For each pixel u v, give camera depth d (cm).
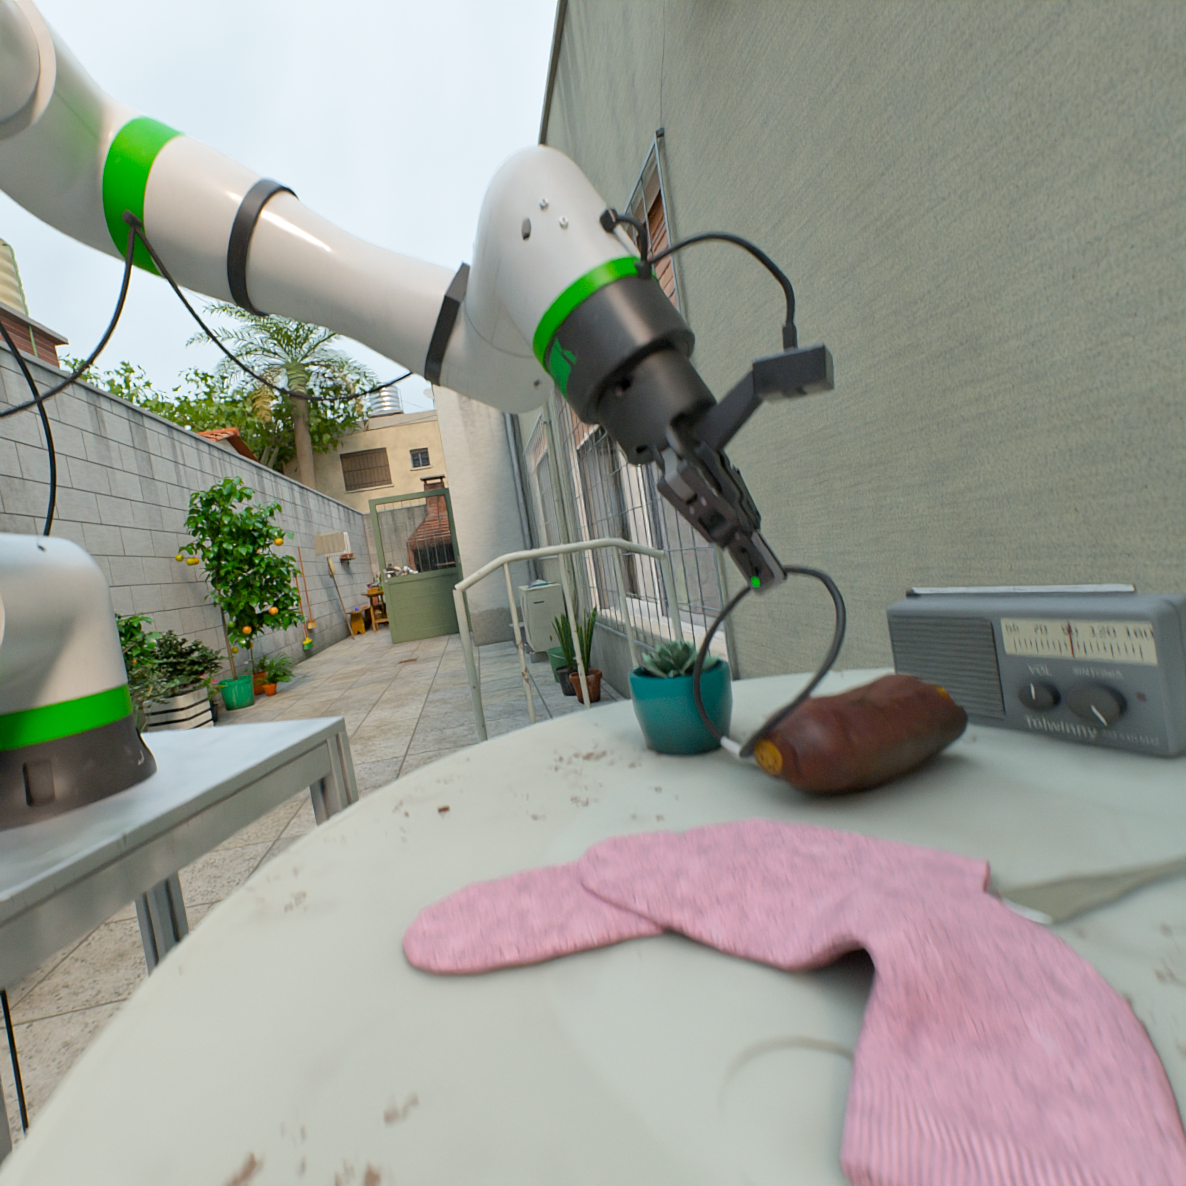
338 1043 23.2
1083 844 28.4
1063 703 39.0
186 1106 21.6
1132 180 63.6
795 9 110.0
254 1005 26.2
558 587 510.9
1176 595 35.7
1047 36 69.9
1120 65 63.6
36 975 162.4
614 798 41.7
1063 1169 14.8
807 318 119.5
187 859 49.7
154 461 503.1
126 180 49.9
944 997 18.7
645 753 49.5
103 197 50.5
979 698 43.4
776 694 60.1
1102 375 68.5
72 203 51.0
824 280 112.5
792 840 30.8
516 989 24.5
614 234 41.4
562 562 106.0
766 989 22.4
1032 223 73.6
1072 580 75.2
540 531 628.1
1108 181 65.6
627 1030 21.6
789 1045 20.0
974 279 82.0
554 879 30.9
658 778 43.9
